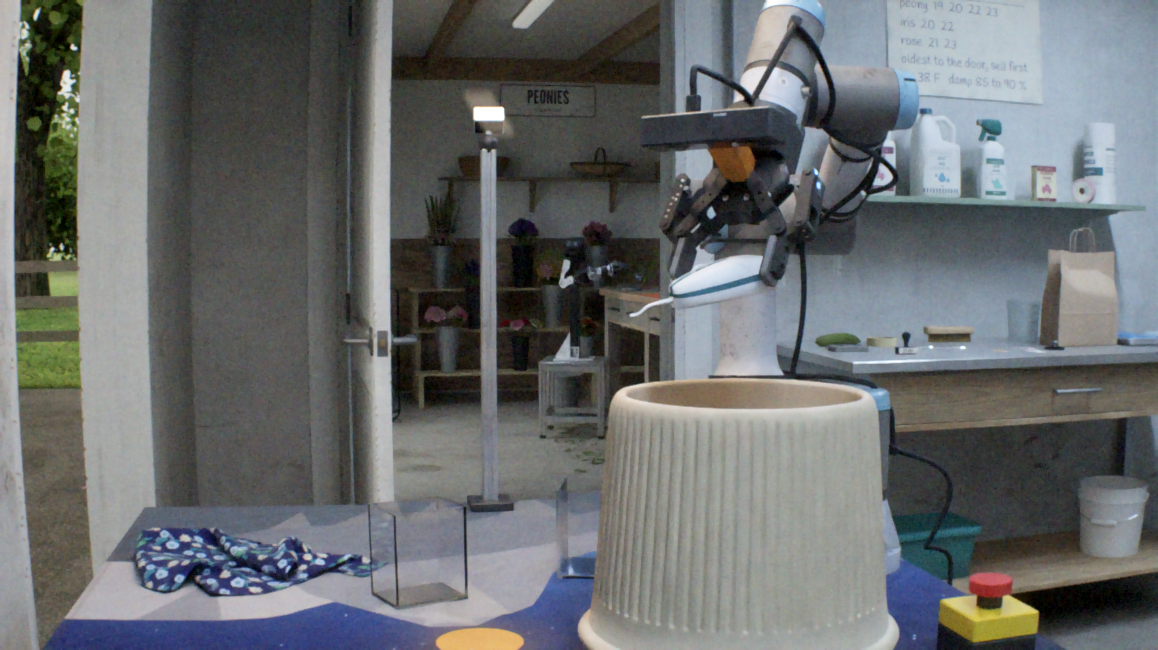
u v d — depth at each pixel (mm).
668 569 918
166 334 2862
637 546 939
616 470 975
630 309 7372
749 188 1015
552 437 7546
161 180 2769
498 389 9861
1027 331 3763
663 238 3851
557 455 6908
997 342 3780
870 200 3616
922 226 3924
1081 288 3603
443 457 6813
